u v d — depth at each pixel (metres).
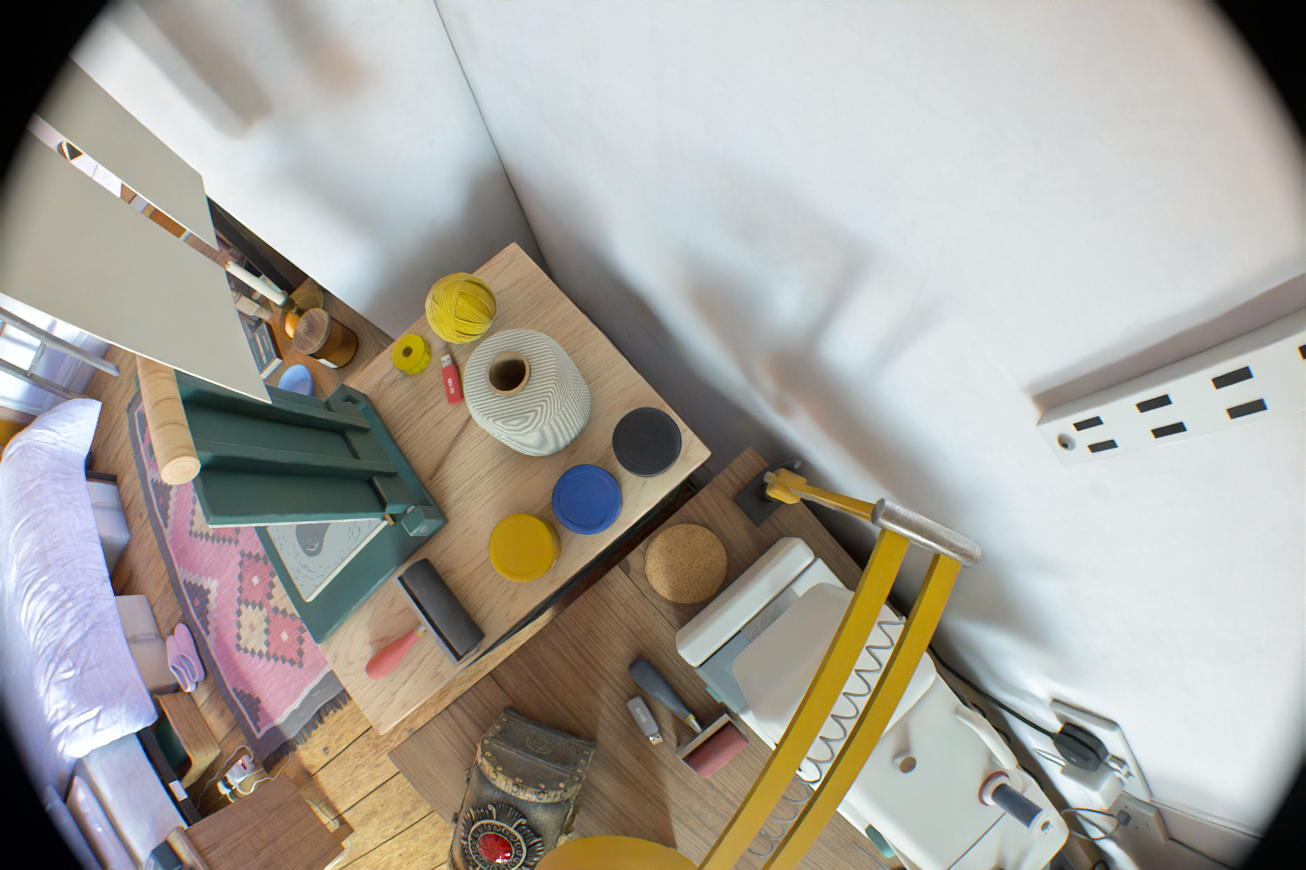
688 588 0.444
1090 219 0.092
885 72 0.114
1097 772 0.239
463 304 0.403
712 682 0.383
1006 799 0.175
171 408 0.159
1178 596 0.127
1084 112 0.071
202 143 0.231
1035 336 0.141
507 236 0.686
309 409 0.319
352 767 1.057
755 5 0.126
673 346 0.562
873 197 0.164
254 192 0.316
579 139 0.331
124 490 1.210
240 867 0.570
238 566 1.159
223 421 0.231
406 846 1.009
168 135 0.197
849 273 0.213
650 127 0.247
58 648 0.570
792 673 0.219
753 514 0.462
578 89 0.268
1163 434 0.099
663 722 0.430
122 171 0.119
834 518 0.515
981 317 0.160
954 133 0.112
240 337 0.190
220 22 0.160
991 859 0.183
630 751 0.424
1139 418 0.106
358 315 0.711
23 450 0.689
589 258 0.573
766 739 0.371
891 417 0.274
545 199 0.529
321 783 1.039
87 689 0.600
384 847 1.003
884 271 0.191
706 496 0.472
